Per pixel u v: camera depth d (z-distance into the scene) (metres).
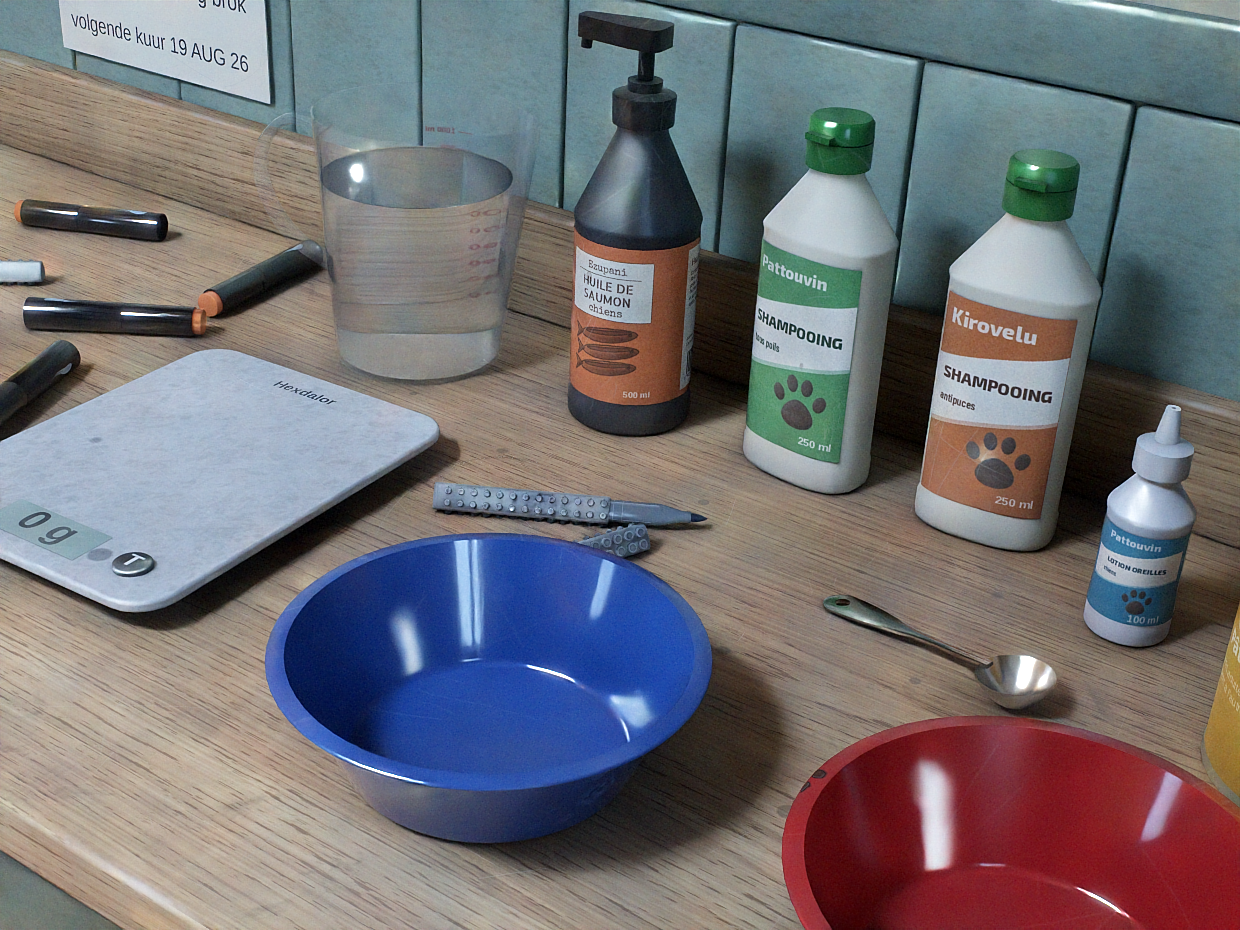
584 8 0.959
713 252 0.964
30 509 0.777
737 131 0.931
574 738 0.671
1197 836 0.579
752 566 0.797
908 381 0.904
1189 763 0.678
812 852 0.555
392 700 0.687
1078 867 0.606
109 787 0.635
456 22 1.017
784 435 0.859
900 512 0.849
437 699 0.689
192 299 1.046
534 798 0.590
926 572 0.799
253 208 1.154
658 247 0.858
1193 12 0.773
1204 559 0.822
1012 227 0.759
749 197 0.942
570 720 0.681
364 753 0.579
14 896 0.684
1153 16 0.779
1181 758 0.681
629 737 0.671
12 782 0.635
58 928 0.671
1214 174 0.790
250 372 0.917
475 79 1.025
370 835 0.618
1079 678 0.727
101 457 0.825
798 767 0.665
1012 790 0.611
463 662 0.710
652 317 0.875
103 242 1.124
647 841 0.622
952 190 0.870
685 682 0.633
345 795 0.637
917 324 0.888
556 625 0.707
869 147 0.795
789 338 0.836
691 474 0.875
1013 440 0.792
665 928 0.583
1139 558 0.729
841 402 0.834
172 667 0.704
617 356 0.885
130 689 0.690
